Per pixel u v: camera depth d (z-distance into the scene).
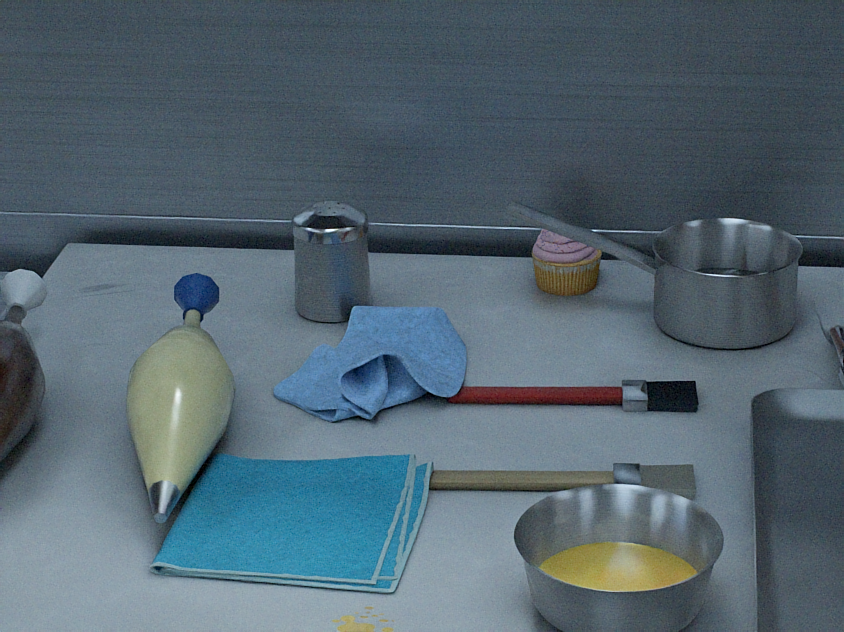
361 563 1.466
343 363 1.730
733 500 1.543
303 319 1.846
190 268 1.954
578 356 1.767
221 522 1.521
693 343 1.776
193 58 1.946
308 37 1.923
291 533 1.505
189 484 1.583
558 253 1.865
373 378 1.689
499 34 1.898
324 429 1.658
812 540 1.484
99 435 1.657
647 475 1.563
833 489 1.549
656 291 1.801
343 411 1.666
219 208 2.005
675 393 1.683
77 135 1.993
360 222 1.814
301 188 1.986
